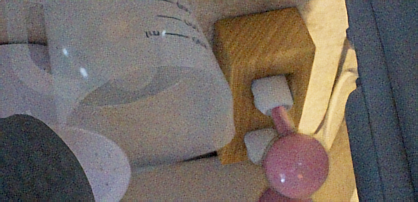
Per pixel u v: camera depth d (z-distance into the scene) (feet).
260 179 2.358
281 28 1.977
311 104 2.406
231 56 1.917
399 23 0.294
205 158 2.385
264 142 2.129
